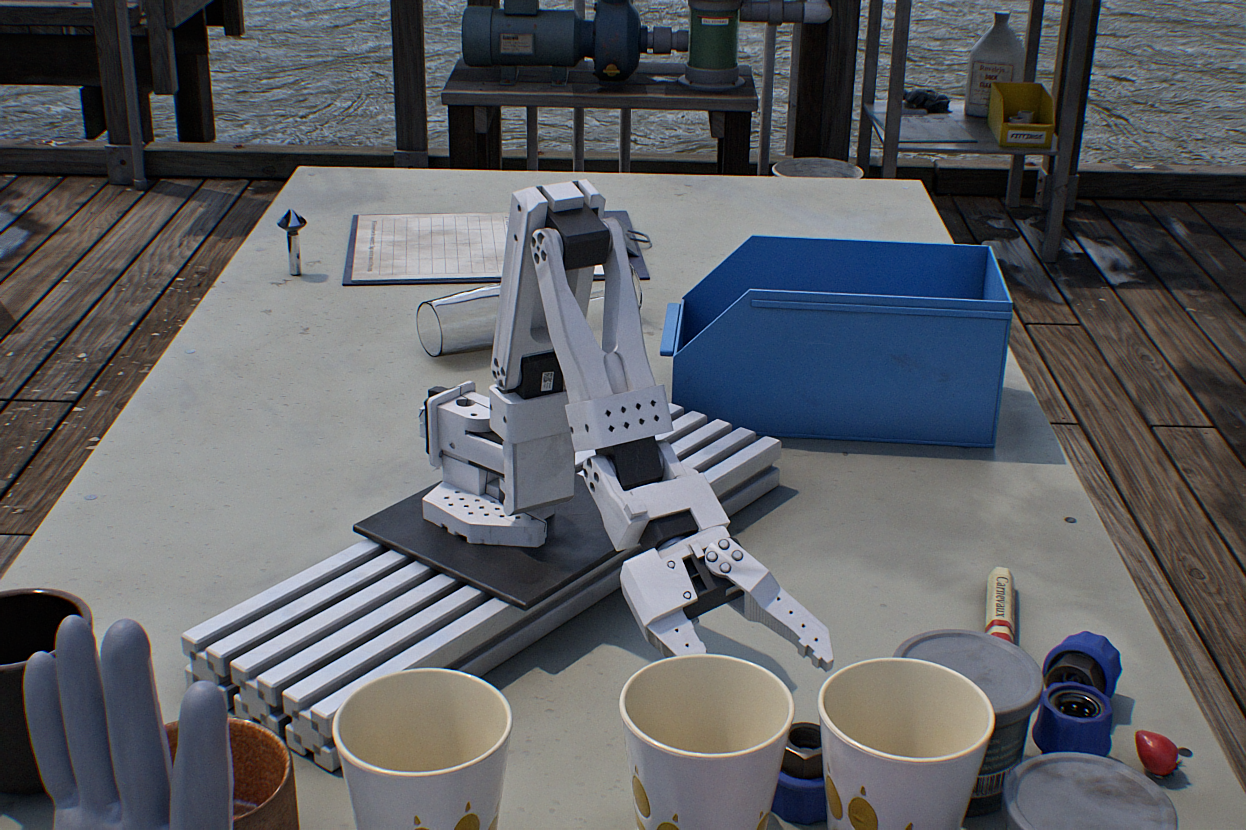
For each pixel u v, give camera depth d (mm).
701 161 4843
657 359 1463
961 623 1062
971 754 759
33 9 6882
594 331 1522
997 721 845
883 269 1392
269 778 843
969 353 1272
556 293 903
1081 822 765
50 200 4652
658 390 915
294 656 940
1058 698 914
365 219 1804
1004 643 904
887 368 1284
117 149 4762
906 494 1230
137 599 1069
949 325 1263
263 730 834
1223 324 3924
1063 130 4163
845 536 1167
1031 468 1274
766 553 1142
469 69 4457
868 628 1054
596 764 917
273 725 926
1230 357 3730
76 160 4861
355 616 989
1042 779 795
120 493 1206
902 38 4065
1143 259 4369
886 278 1395
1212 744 945
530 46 4232
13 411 3331
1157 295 4102
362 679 920
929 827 776
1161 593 2750
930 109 4575
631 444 910
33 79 7062
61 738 635
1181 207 4805
